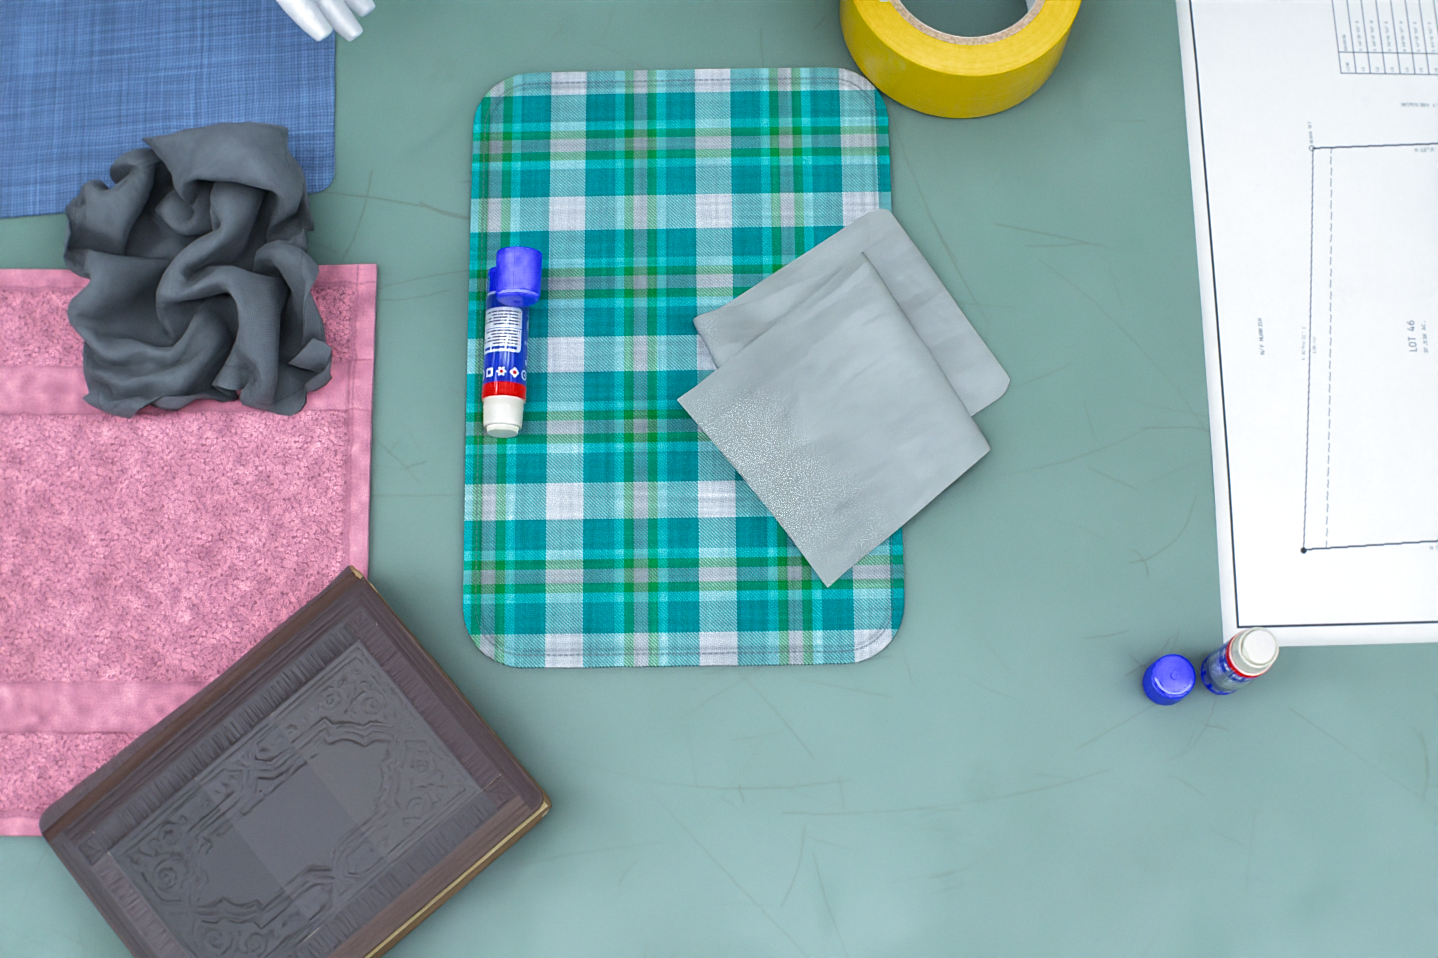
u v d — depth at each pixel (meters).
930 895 0.977
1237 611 1.007
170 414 1.032
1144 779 0.989
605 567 1.012
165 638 1.005
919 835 0.984
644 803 0.989
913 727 0.996
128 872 0.939
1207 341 1.039
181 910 0.935
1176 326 1.041
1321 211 1.054
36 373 1.038
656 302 1.043
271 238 1.036
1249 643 0.922
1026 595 1.010
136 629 1.006
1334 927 0.971
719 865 0.982
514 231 1.053
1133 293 1.045
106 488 1.023
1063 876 0.978
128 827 0.944
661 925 0.975
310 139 1.068
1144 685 0.995
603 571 1.012
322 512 1.019
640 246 1.050
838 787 0.990
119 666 1.002
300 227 1.038
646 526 1.017
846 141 1.062
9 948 0.974
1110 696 0.998
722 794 0.989
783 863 0.981
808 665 1.003
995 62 1.018
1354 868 0.977
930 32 1.022
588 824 0.987
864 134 1.063
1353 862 0.978
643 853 0.983
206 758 0.951
